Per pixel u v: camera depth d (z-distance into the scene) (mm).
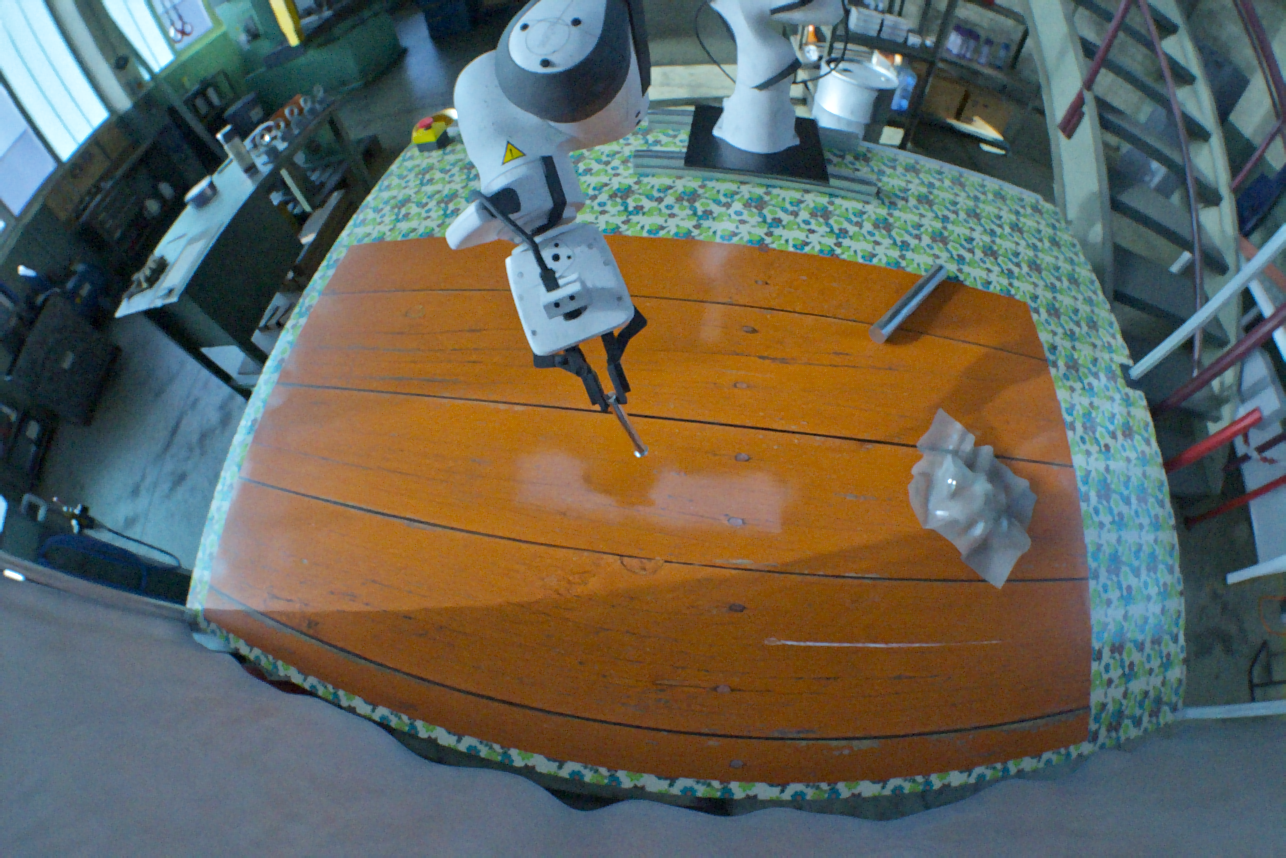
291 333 722
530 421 629
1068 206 1160
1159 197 1048
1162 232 985
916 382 650
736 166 800
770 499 580
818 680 487
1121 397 643
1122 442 603
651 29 3137
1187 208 1979
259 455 613
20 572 167
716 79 2588
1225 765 166
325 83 2948
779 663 497
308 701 436
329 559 546
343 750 356
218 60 2411
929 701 465
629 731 468
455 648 504
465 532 566
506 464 604
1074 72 905
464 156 930
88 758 87
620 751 458
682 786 440
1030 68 2599
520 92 251
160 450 1496
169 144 2173
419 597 529
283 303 1571
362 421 635
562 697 484
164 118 1968
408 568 545
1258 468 1111
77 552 567
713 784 440
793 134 847
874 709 467
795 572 542
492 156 334
